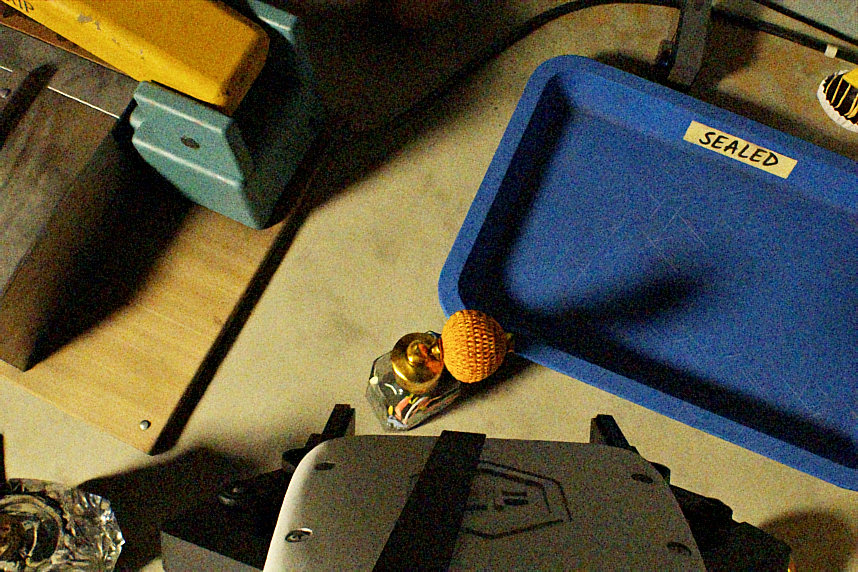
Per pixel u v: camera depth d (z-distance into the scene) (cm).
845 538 49.8
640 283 54.5
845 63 61.8
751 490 50.5
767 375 52.8
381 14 61.0
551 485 19.4
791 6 64.7
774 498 50.4
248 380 51.2
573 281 54.3
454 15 61.3
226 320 51.2
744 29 62.3
